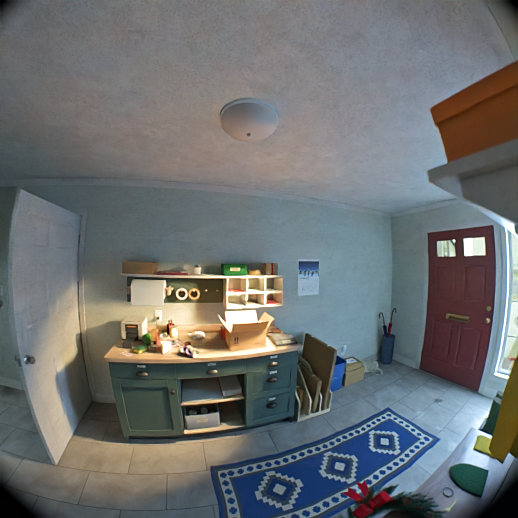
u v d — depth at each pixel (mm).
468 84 492
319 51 557
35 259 970
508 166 143
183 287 1912
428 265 2301
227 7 398
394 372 2253
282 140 1217
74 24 322
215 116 978
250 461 1114
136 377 1202
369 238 2764
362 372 2227
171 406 1256
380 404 1668
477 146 179
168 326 1742
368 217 2788
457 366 1669
